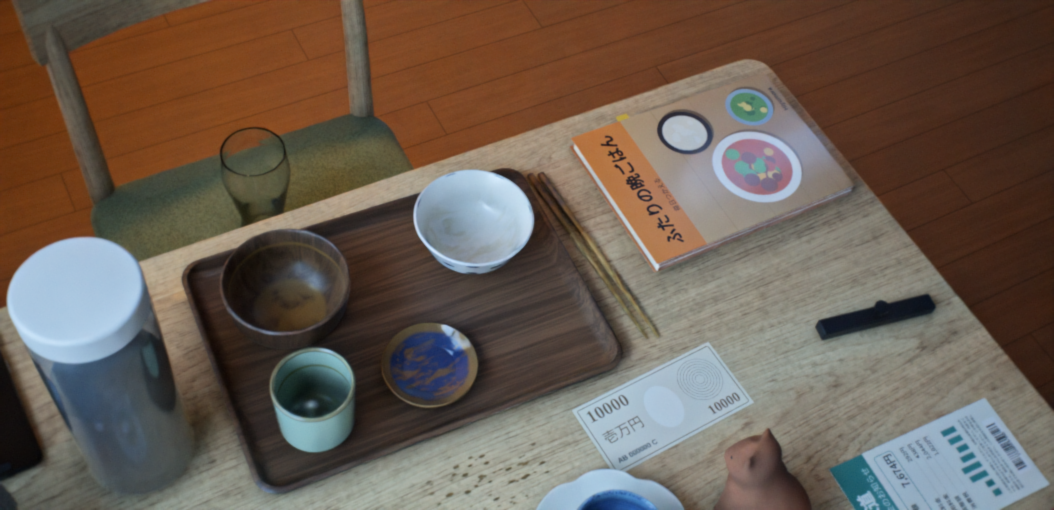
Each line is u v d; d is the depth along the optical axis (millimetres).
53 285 813
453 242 1165
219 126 2131
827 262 1227
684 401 1112
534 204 1206
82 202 2003
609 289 1174
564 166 1261
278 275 1111
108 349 811
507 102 2244
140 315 822
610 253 1202
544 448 1068
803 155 1288
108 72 2174
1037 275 2149
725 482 1069
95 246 836
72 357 803
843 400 1133
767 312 1182
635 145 1268
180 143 2099
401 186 1221
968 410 1141
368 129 1593
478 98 2242
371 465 1040
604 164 1248
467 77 2269
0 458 996
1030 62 2477
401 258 1163
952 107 2373
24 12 1251
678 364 1135
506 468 1053
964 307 1214
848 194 1282
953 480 1095
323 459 1032
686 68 2351
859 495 1075
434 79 2257
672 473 1068
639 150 1265
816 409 1124
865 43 2453
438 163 1244
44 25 1281
